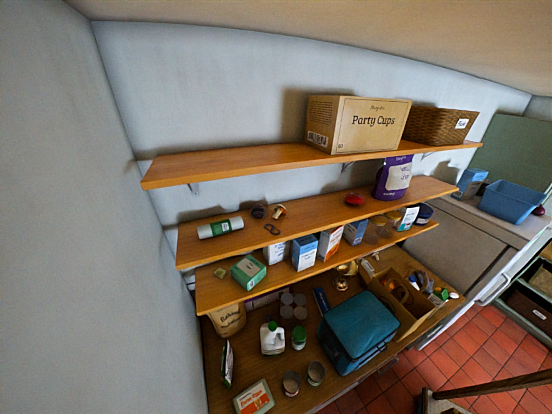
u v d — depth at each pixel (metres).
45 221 0.201
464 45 0.486
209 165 0.476
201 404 0.641
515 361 1.456
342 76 0.666
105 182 0.353
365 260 1.358
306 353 0.888
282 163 0.495
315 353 0.888
